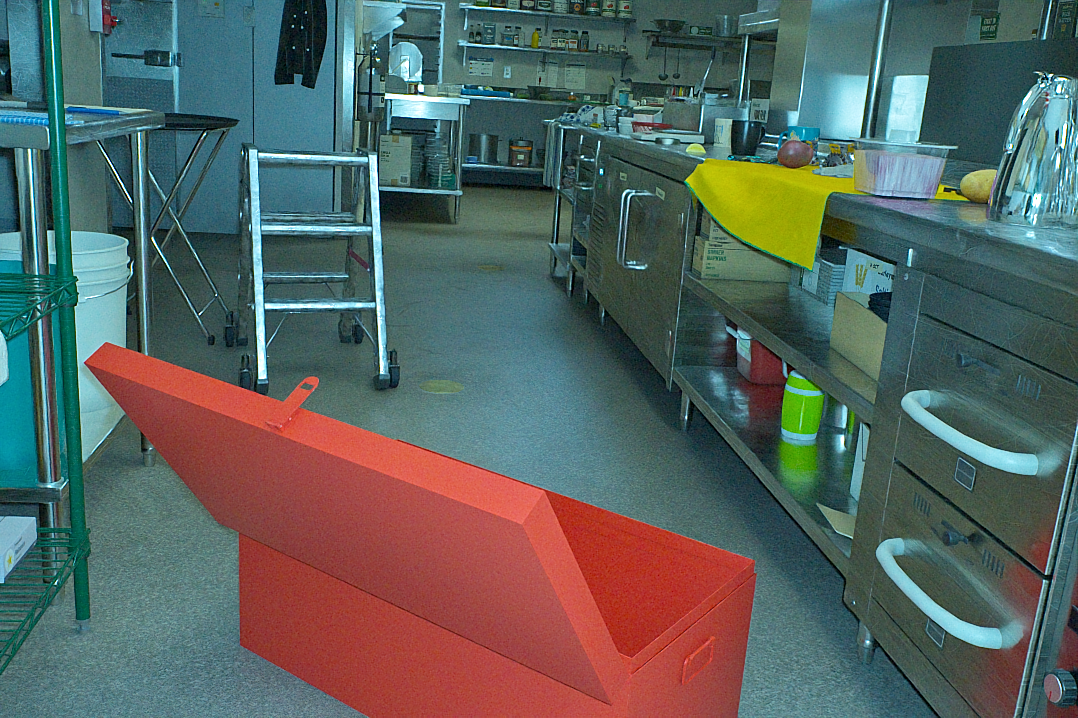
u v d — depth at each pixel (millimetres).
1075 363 1221
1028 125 1526
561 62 10623
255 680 1736
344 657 1665
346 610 1641
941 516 1506
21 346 1856
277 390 3321
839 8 3366
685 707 1504
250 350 3771
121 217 6230
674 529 2465
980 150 2492
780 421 2605
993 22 7531
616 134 3992
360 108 6481
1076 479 1221
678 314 3021
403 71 8383
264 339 3218
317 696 1704
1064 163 1498
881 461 1703
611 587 1818
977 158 2504
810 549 2407
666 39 10692
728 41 10424
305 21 6006
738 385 2910
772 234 2100
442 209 8368
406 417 3145
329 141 6311
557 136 5108
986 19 7624
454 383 3530
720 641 1568
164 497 2442
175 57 5995
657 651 1387
